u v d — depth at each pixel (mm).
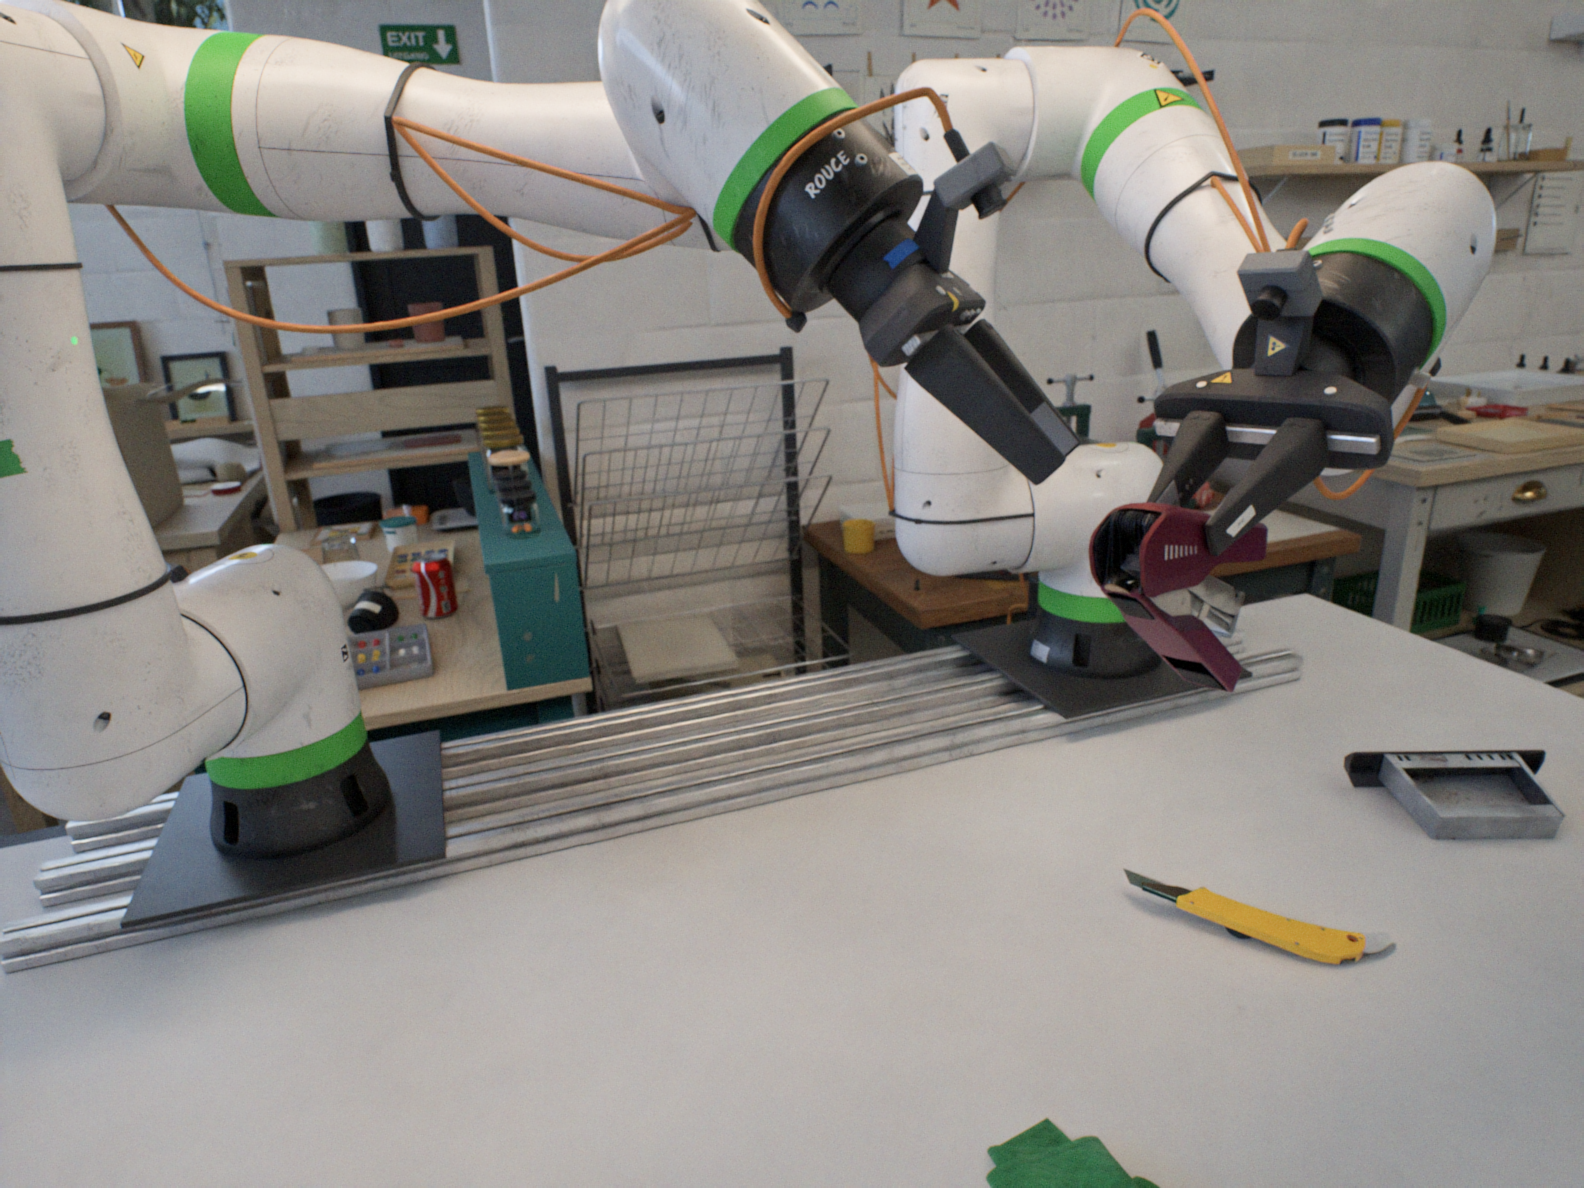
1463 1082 611
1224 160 859
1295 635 1293
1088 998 698
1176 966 724
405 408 2429
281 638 784
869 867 858
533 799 977
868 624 2556
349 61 662
